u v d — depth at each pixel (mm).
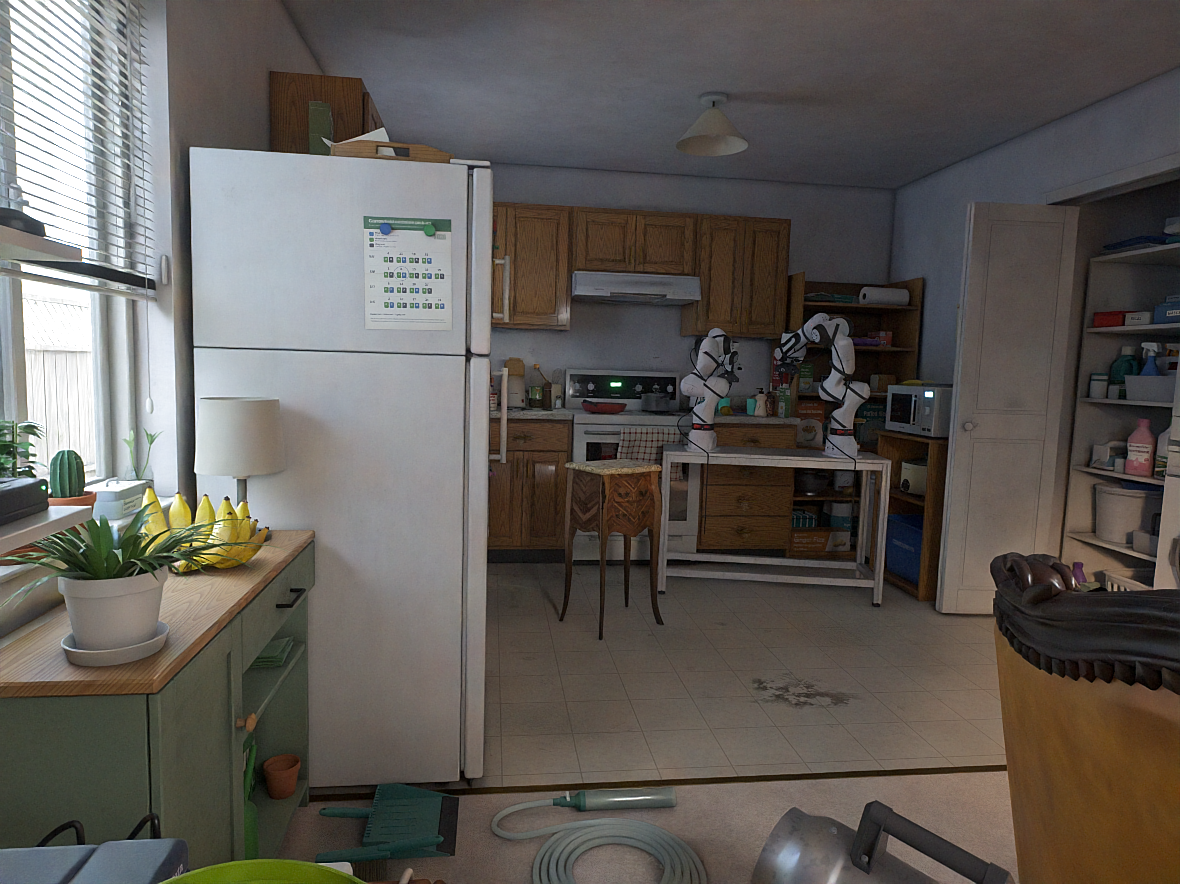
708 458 3762
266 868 451
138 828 566
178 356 1821
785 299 4694
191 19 1863
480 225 1892
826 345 3788
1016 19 2603
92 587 1023
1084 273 3809
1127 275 3747
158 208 1760
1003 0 2475
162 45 1726
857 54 2927
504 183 4694
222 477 1873
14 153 1339
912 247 4812
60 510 933
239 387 1856
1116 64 2945
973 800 2083
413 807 1963
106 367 1736
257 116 2392
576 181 4750
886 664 3045
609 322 4870
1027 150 3787
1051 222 3515
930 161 4349
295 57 2830
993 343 3554
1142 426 3460
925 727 2508
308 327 1863
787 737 2410
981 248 3504
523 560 4430
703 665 2976
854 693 2758
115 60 1685
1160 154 3030
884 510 3740
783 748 2339
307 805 1958
